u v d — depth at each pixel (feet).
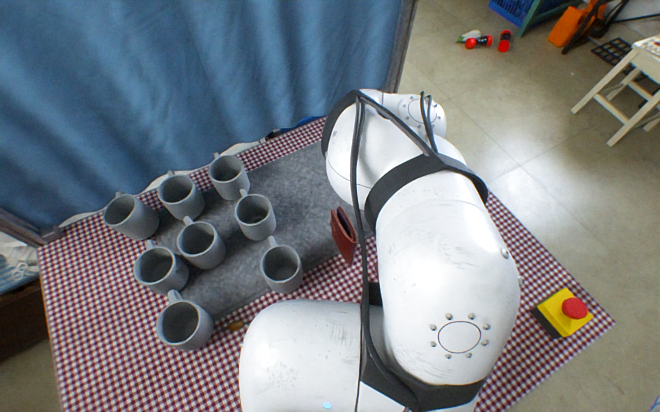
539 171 5.945
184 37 2.036
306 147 2.962
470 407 0.696
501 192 5.729
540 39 7.799
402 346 0.618
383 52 2.928
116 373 2.091
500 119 6.560
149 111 2.260
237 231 2.558
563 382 4.308
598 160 6.064
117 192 2.442
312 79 2.797
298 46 2.516
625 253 5.179
